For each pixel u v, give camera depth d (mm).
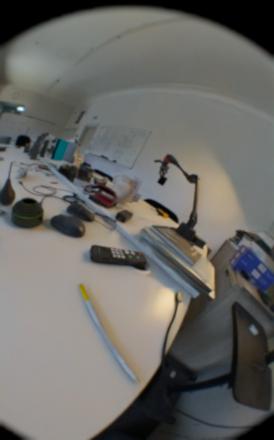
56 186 594
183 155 1957
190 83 1231
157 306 262
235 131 1269
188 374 477
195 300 785
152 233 459
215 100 1251
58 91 2773
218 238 1782
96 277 260
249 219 1437
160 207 1286
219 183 1672
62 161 1494
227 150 1466
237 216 1559
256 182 1273
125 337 172
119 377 107
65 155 1609
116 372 113
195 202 762
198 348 513
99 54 826
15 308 120
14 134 2173
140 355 150
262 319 312
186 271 370
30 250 221
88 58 947
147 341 178
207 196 1826
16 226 244
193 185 1943
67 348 118
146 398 306
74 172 689
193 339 538
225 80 660
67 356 108
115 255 318
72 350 119
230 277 517
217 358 428
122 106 2598
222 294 476
